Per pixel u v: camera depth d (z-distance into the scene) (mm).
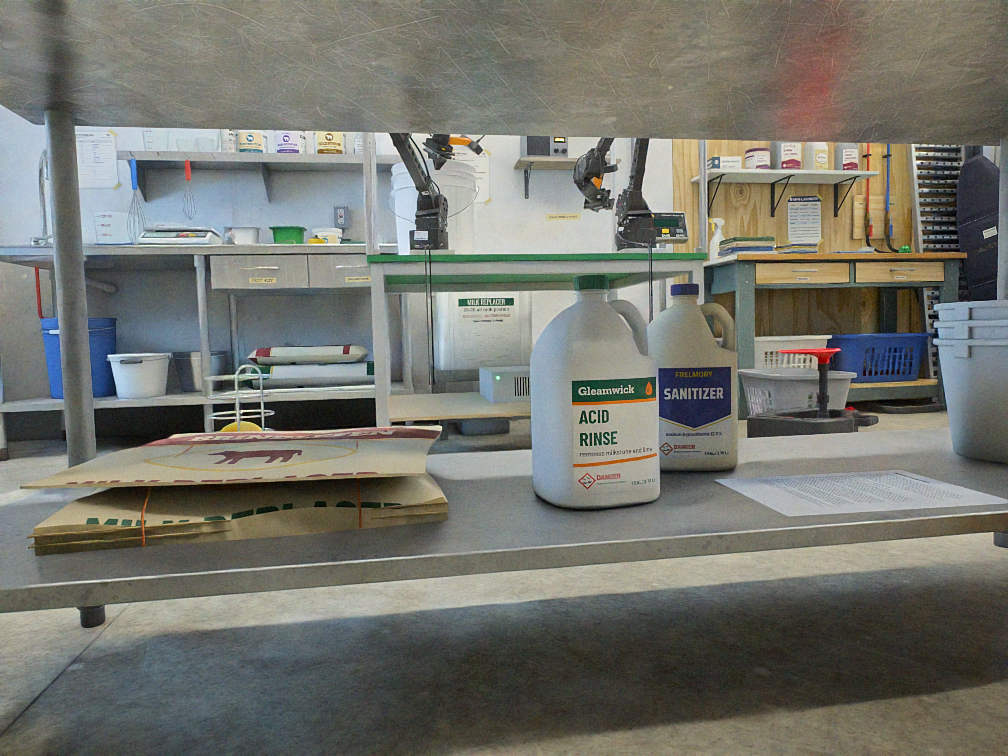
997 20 880
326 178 3727
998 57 1003
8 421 3541
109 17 811
